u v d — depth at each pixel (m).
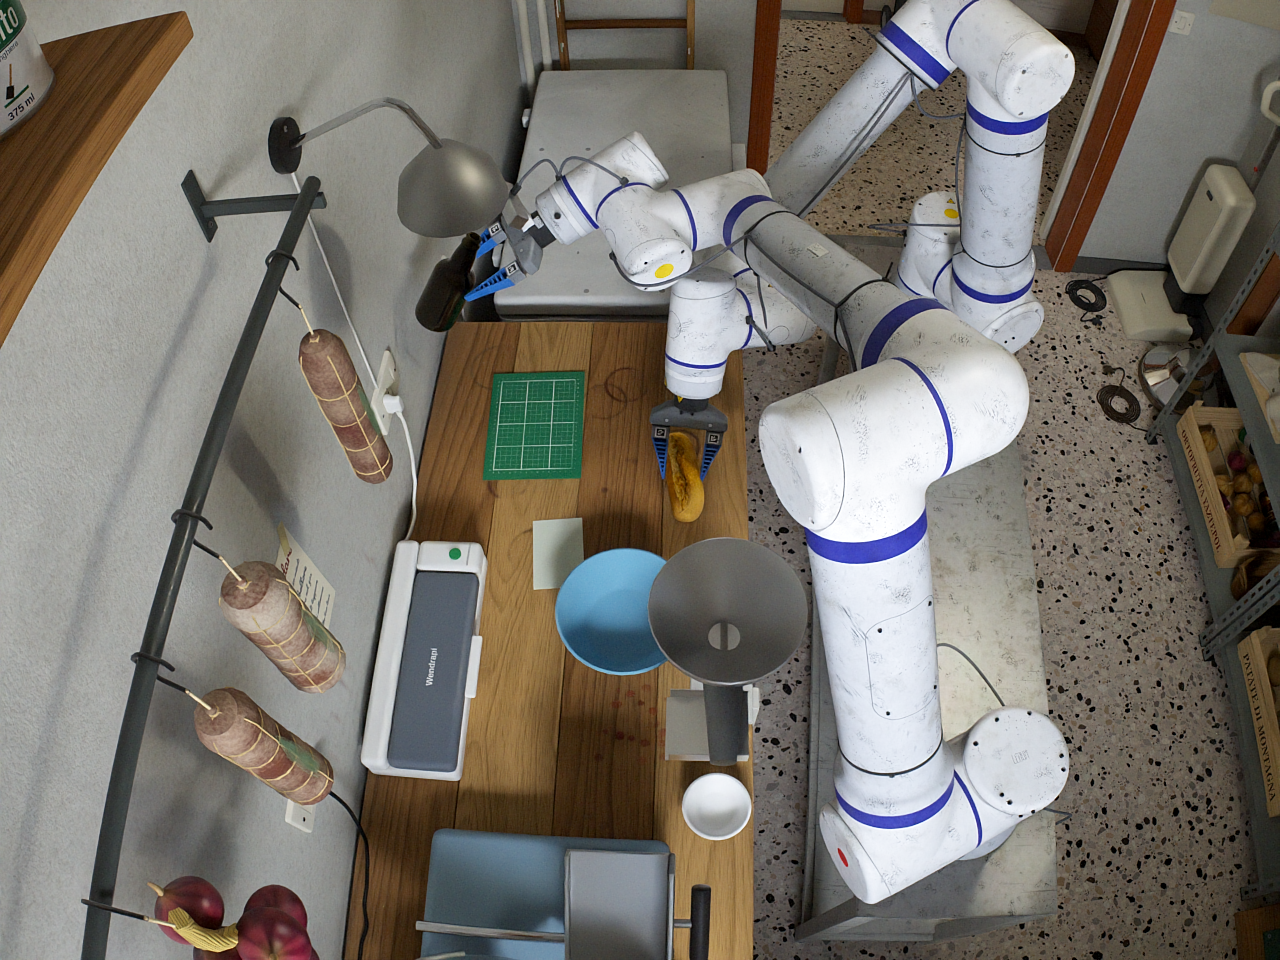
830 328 1.064
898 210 3.252
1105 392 2.752
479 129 2.039
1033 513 2.519
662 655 1.376
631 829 1.255
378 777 1.303
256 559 0.978
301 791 0.753
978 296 1.574
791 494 0.887
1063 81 1.136
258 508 0.984
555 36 2.412
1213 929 1.809
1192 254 2.622
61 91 0.392
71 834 0.591
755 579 1.170
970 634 1.520
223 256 0.877
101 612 0.669
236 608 0.679
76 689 0.624
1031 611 1.538
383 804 1.279
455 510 1.565
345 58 1.171
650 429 1.648
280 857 0.995
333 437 1.219
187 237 0.799
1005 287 1.535
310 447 1.138
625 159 1.317
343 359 0.849
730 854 1.230
